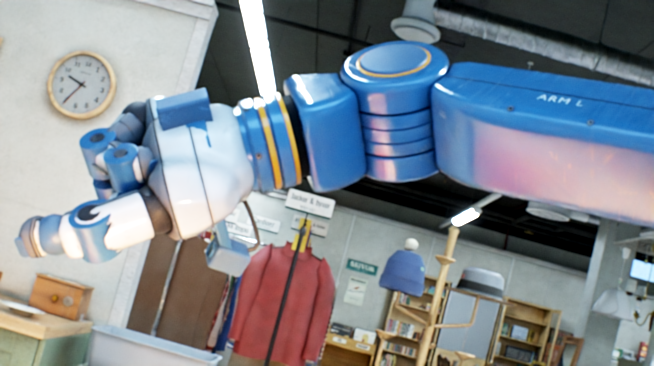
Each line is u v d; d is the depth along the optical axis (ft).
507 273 46.236
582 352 31.491
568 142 1.549
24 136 10.983
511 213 48.335
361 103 1.764
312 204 16.152
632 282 27.709
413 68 1.753
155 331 15.718
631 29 19.410
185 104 1.700
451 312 44.779
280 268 16.436
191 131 1.710
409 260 12.221
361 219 46.388
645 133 1.473
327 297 16.332
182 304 16.126
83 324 10.197
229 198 1.683
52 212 10.871
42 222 1.641
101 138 1.748
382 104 1.739
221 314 18.000
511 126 1.603
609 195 1.556
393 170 1.816
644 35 19.524
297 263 16.511
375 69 1.765
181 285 16.180
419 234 46.372
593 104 1.572
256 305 16.351
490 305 44.879
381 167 1.823
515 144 1.617
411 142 1.782
